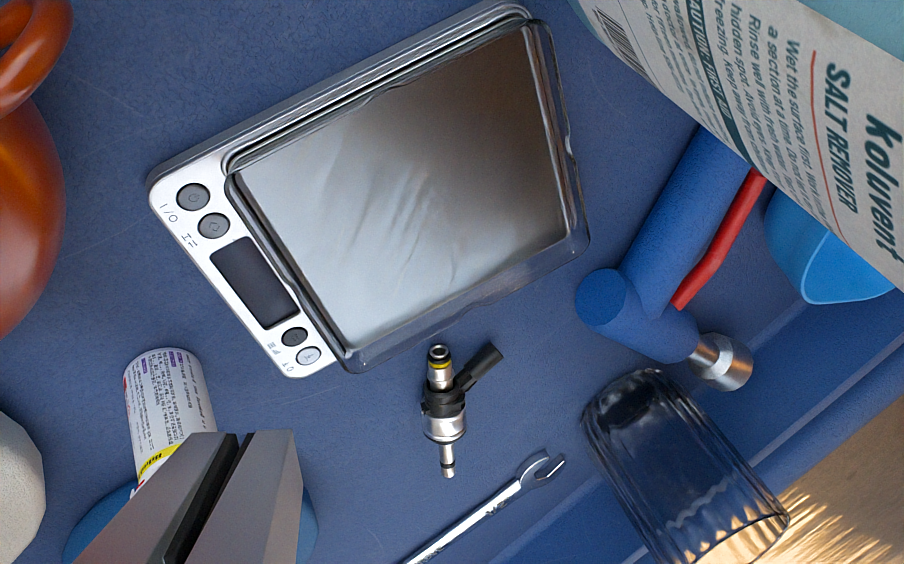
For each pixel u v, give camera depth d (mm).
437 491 404
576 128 276
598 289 327
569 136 277
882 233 138
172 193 217
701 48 156
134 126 208
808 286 350
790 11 122
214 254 239
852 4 110
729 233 330
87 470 287
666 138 299
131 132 209
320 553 397
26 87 140
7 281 173
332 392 316
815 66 122
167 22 194
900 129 110
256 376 292
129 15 189
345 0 210
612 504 459
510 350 348
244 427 308
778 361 430
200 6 195
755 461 423
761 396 429
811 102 128
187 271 247
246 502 119
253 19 203
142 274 241
